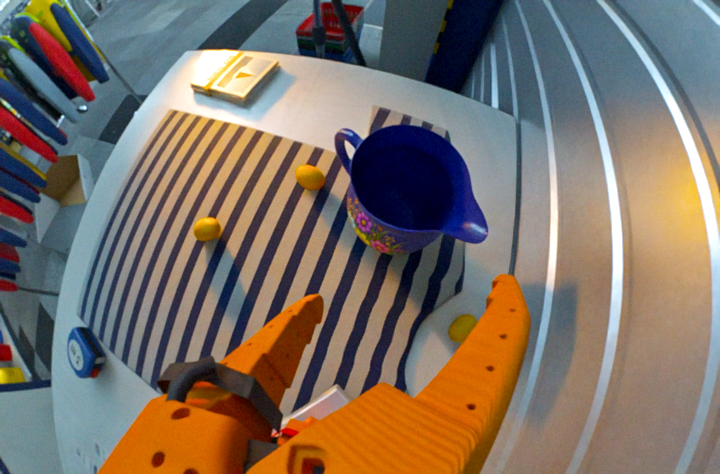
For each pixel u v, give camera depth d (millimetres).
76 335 187
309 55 1358
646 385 73
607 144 168
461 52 825
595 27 165
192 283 264
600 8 147
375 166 264
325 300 272
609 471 60
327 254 287
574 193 208
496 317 55
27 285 879
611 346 117
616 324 121
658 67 93
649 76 103
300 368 247
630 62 123
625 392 86
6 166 310
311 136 334
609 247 148
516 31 415
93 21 2203
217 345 246
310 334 88
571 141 223
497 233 310
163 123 330
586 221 183
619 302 125
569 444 105
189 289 262
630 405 77
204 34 1697
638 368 85
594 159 182
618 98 147
